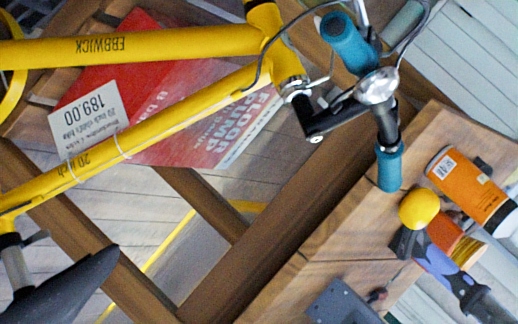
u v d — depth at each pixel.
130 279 2.307
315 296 2.413
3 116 2.001
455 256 2.762
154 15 2.437
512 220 2.290
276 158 4.488
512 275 4.559
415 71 3.069
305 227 2.237
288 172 4.710
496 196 2.298
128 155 1.839
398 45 1.724
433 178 2.332
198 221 4.320
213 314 2.274
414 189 2.368
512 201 2.304
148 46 1.833
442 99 3.049
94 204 3.567
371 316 2.407
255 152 4.275
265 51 1.747
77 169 1.852
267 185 4.631
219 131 2.797
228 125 2.812
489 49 4.226
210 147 2.825
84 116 1.877
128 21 2.412
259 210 4.753
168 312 2.287
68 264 3.737
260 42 1.767
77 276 1.815
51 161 3.173
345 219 2.168
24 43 1.916
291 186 2.246
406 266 2.909
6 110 1.996
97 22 2.353
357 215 2.205
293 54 1.759
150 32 1.839
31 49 1.907
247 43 1.776
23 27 2.164
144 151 2.566
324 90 4.355
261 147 4.284
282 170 4.638
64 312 1.832
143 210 3.882
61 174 1.859
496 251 4.577
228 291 2.269
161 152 2.636
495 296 4.587
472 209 2.307
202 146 2.785
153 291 2.311
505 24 4.197
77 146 1.873
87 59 1.877
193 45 1.807
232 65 2.593
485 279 4.599
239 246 2.267
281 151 4.474
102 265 1.813
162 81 2.396
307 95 1.749
